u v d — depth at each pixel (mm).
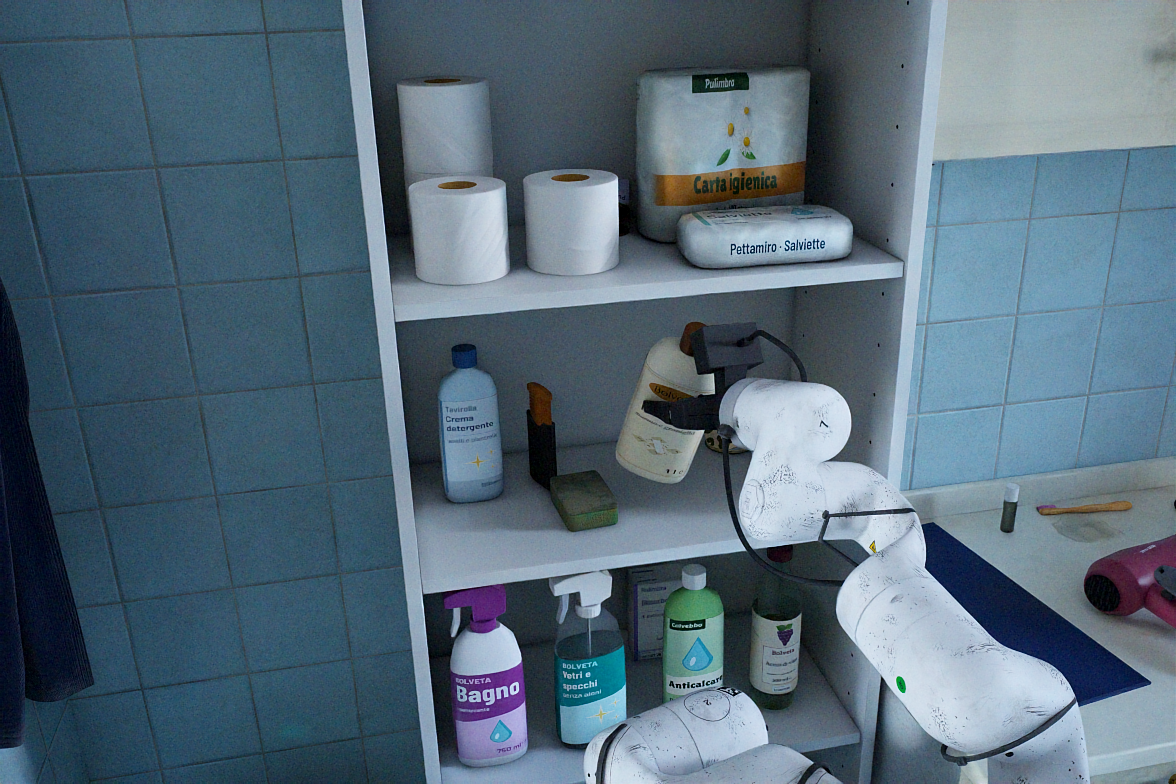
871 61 1202
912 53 1110
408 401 1436
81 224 1283
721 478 1410
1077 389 1691
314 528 1499
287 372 1406
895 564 855
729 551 1268
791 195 1270
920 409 1642
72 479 1399
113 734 1555
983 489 1704
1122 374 1699
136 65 1230
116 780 1586
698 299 1471
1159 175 1575
